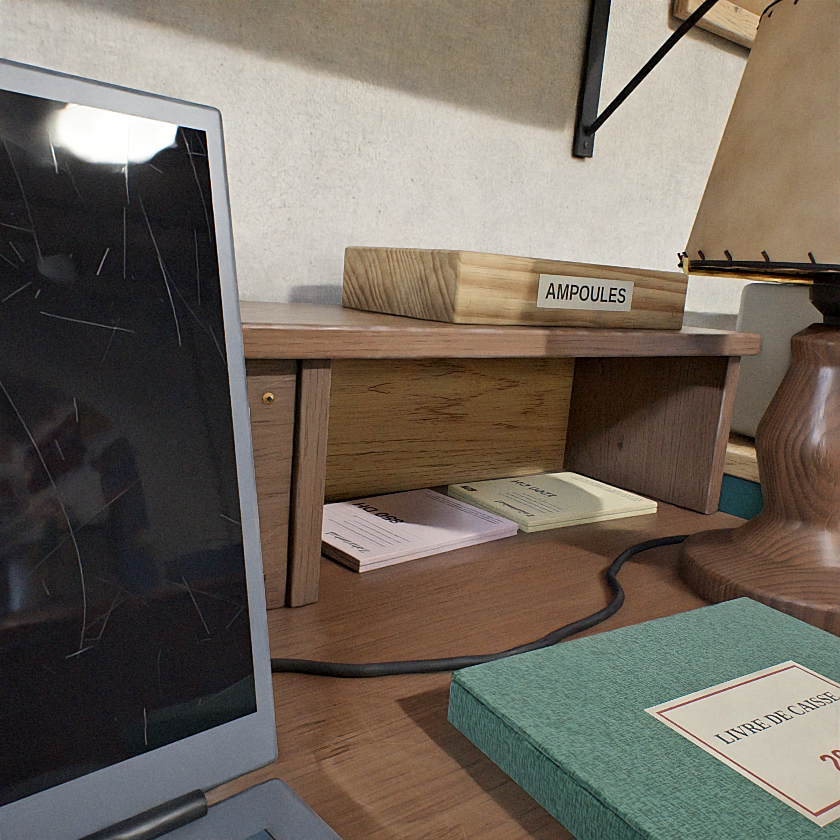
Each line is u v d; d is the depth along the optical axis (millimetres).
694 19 659
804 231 410
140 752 238
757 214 430
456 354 455
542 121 727
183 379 253
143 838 232
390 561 504
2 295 219
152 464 245
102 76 494
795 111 420
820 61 413
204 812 245
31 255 225
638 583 509
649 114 816
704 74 857
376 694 352
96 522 233
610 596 484
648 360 716
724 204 454
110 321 239
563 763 276
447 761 308
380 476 661
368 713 336
